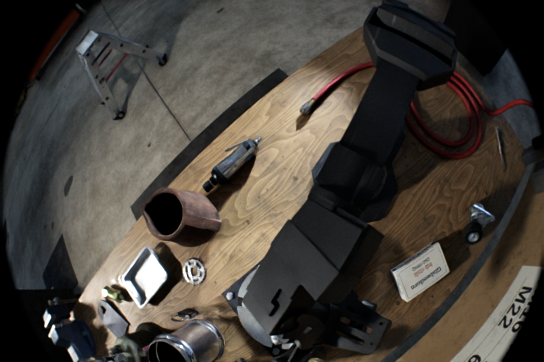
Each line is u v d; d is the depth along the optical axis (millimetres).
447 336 340
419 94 603
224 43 1825
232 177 665
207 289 629
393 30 197
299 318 188
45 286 1910
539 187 304
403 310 527
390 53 185
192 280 637
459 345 284
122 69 2078
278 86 685
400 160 588
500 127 529
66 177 2013
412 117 598
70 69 2511
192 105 1764
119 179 1804
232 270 625
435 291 516
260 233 627
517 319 187
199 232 551
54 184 2068
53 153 2180
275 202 632
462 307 372
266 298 193
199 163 691
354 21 1642
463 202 534
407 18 178
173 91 1834
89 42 1238
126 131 1876
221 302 617
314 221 188
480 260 1195
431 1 1550
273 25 1768
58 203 1993
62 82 2503
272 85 1654
